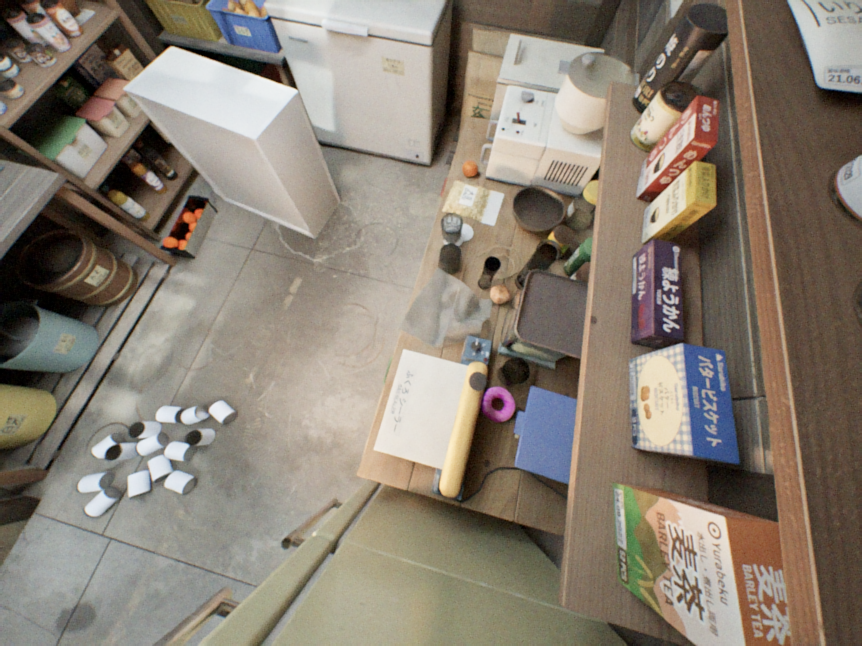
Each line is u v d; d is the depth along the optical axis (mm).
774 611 271
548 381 962
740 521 294
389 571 516
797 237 260
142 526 1502
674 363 432
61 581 1427
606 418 506
